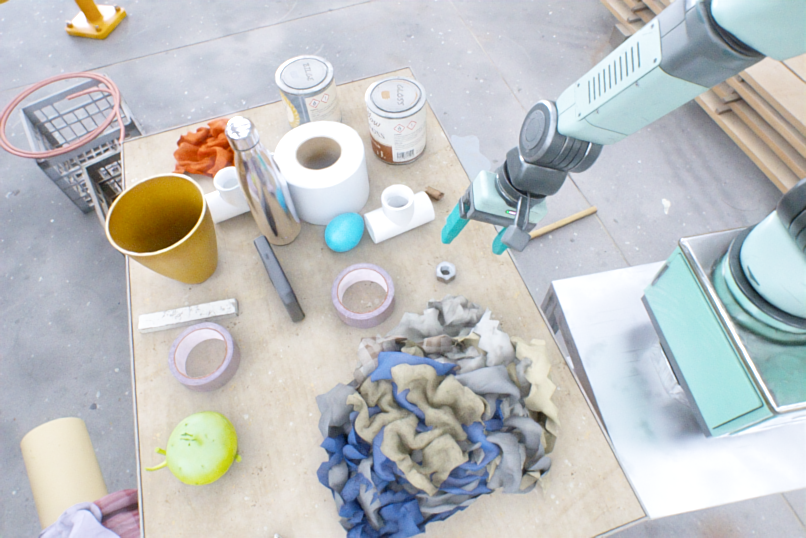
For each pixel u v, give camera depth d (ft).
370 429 2.054
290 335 2.621
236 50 7.838
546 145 1.766
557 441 2.280
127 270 2.873
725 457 2.574
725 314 2.157
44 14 8.658
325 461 2.105
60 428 3.212
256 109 3.524
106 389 5.077
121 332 5.402
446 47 7.607
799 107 5.210
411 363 2.120
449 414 2.043
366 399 2.131
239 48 7.860
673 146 6.367
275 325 2.655
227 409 2.435
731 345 2.149
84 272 5.829
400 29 7.896
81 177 6.563
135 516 2.666
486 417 2.094
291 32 8.003
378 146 3.108
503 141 6.551
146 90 7.457
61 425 3.228
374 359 2.210
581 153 1.802
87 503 2.564
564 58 7.347
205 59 7.764
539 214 2.152
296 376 2.504
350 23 8.045
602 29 7.657
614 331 2.964
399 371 2.091
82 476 3.077
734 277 2.132
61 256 5.965
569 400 2.373
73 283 5.758
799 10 1.059
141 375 2.546
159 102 7.301
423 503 2.038
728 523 4.184
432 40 7.712
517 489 2.046
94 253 5.962
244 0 8.548
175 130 3.459
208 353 2.591
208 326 2.540
